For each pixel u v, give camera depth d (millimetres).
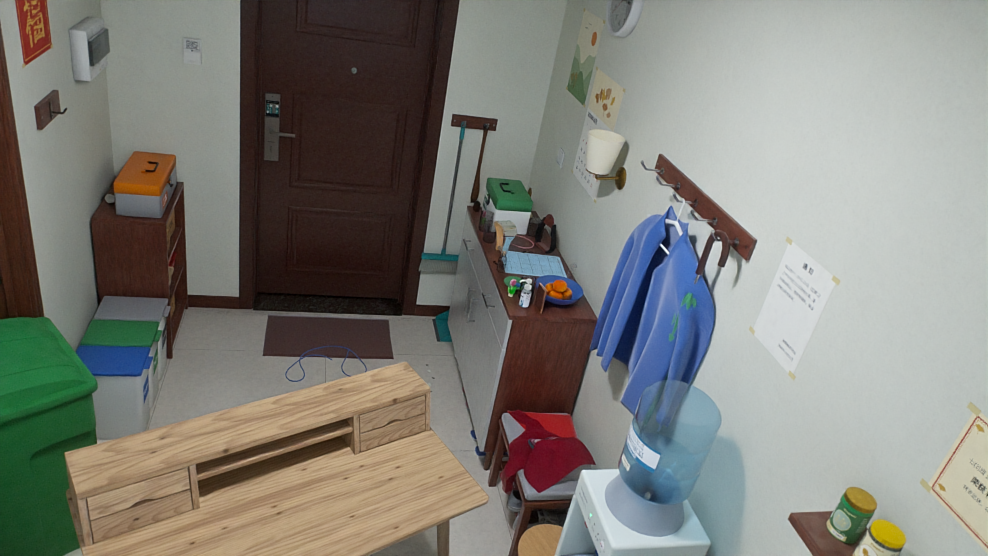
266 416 2209
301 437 2252
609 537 2048
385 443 2417
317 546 2018
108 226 3336
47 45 2708
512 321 3002
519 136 4084
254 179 3895
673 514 2088
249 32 3508
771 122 2018
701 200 2327
